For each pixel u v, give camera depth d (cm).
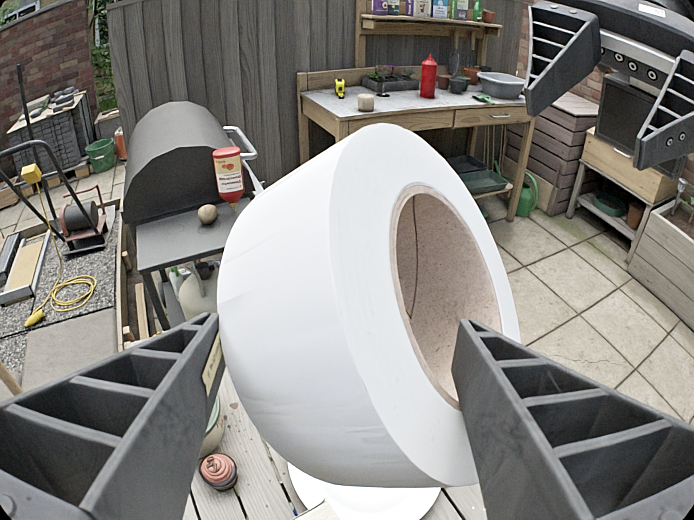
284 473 61.5
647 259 201.8
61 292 191.0
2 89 288.9
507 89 204.6
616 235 254.1
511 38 244.6
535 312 193.4
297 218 8.4
